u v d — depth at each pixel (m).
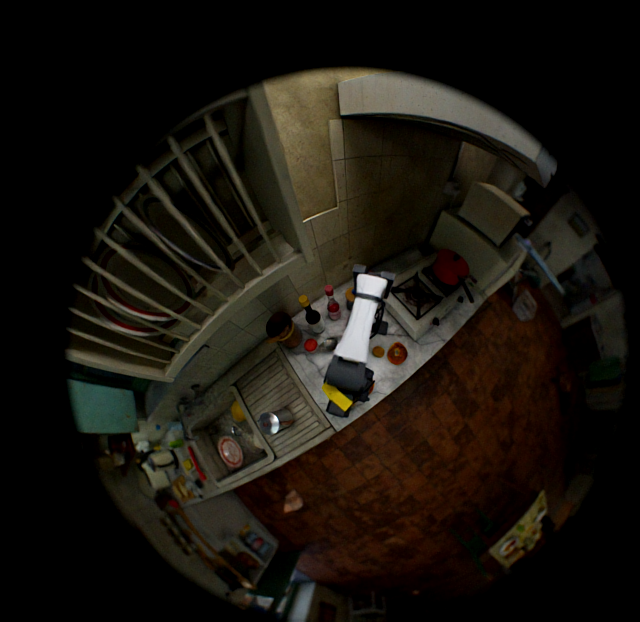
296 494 1.257
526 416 1.280
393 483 1.265
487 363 1.532
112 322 0.066
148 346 0.188
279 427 0.539
